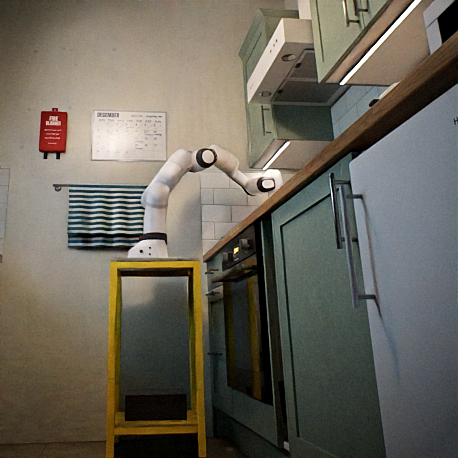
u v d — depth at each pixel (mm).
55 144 3016
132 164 3072
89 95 3181
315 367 1365
